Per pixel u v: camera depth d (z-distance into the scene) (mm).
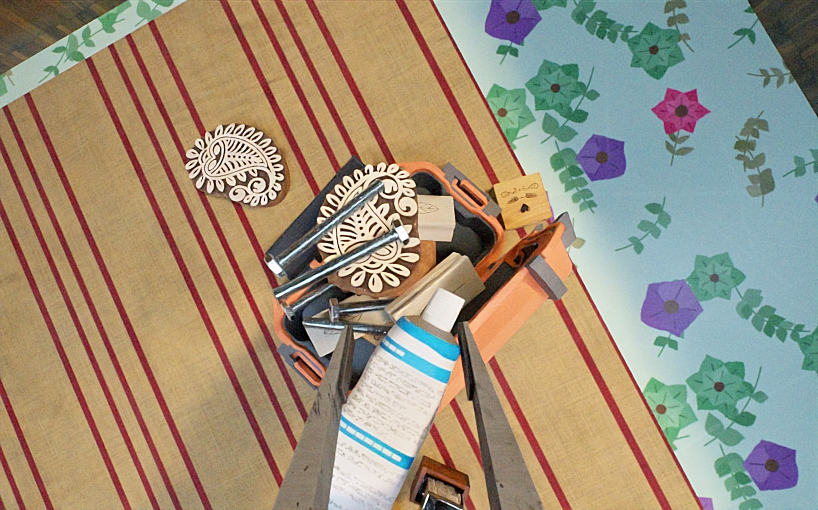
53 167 483
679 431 407
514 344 424
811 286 399
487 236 408
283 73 459
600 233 421
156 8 478
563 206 425
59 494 469
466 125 437
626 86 423
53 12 455
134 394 464
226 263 458
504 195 395
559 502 415
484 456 120
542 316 423
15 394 478
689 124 416
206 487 452
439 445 428
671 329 411
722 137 412
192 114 468
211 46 468
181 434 457
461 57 440
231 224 459
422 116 442
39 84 489
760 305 403
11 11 434
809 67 390
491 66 437
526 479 104
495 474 105
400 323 152
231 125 429
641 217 417
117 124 477
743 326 404
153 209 469
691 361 408
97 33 484
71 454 469
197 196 464
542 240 279
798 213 403
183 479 455
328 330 372
